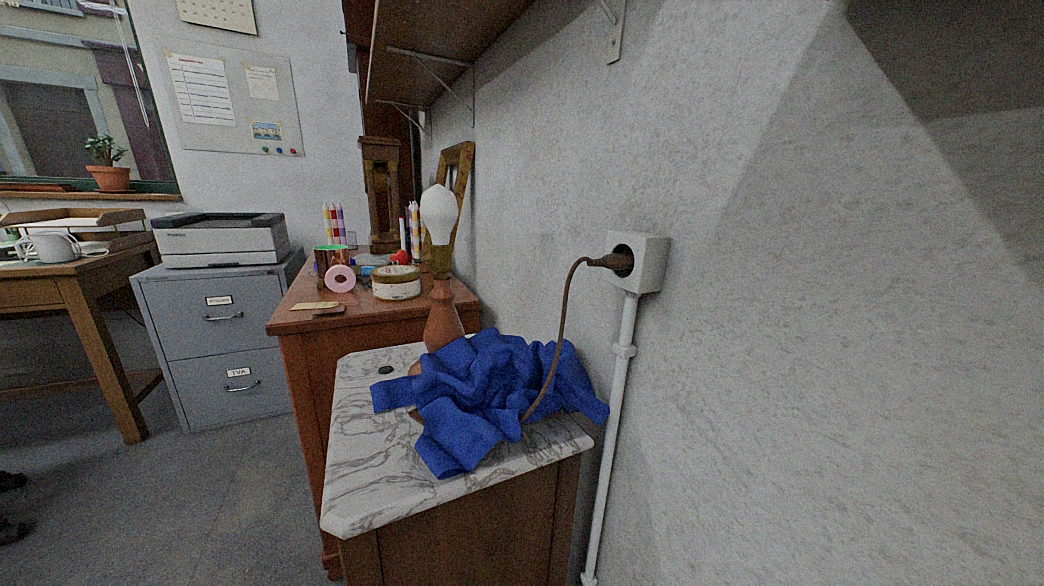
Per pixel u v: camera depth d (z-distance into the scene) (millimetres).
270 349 1454
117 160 1511
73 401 1586
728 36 284
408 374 547
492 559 452
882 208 211
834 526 252
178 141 1557
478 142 874
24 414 1490
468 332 855
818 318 247
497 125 750
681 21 322
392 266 861
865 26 210
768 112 263
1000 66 168
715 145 304
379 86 1083
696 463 359
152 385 1489
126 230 1571
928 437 203
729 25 283
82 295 1159
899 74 199
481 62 798
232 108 1600
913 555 215
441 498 356
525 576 499
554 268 588
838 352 239
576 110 484
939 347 196
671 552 405
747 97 276
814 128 238
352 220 1973
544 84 555
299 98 1700
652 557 437
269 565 950
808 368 256
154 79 1467
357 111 1823
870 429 227
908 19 194
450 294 514
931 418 202
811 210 245
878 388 222
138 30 1406
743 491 314
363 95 1441
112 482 1182
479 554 437
